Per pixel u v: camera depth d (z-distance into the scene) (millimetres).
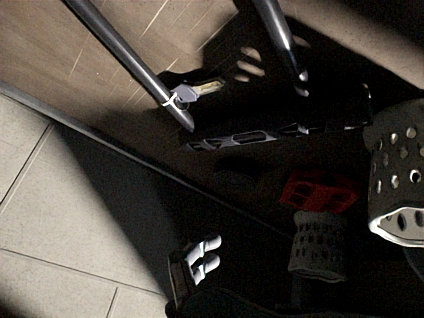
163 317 545
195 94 314
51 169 499
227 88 311
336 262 476
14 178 463
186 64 294
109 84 350
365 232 508
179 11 244
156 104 364
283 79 283
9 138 474
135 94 356
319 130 286
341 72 260
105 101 383
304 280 678
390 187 246
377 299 689
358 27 221
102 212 531
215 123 344
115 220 542
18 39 318
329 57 249
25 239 450
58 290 458
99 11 253
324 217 513
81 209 511
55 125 523
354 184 401
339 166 391
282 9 222
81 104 403
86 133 452
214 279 635
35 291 440
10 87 401
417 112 260
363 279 734
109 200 545
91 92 373
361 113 252
